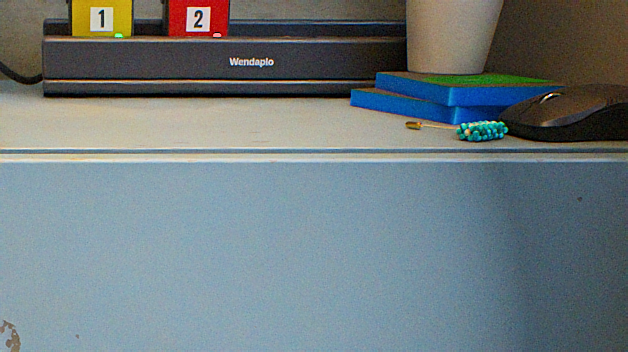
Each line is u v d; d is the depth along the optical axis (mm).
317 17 953
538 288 576
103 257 559
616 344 592
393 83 726
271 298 572
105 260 560
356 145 568
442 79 692
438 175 548
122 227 553
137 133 610
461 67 728
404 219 557
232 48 784
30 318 571
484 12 710
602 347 592
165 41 781
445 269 570
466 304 578
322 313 577
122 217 550
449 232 561
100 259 559
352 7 951
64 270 561
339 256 564
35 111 713
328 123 659
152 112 711
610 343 592
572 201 557
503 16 892
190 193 547
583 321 585
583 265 572
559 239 565
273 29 858
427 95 676
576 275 574
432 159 546
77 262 559
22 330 574
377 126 646
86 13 804
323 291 572
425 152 565
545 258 569
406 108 696
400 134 612
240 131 621
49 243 555
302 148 562
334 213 554
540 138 583
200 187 546
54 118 671
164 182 544
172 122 660
